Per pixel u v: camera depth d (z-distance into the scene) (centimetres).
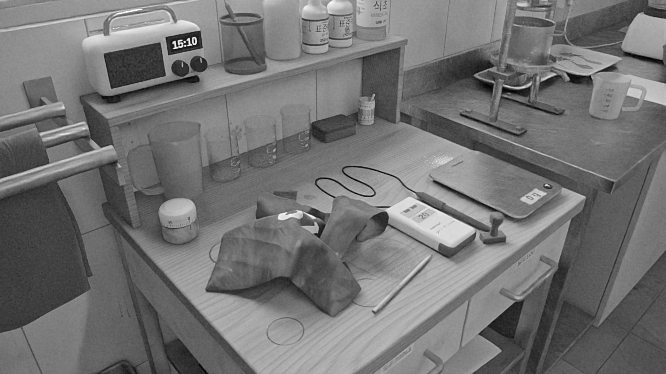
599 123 134.5
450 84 159.6
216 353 77.7
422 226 87.6
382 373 72.6
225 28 102.8
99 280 105.7
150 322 112.3
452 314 81.2
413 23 140.2
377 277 80.6
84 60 82.9
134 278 102.3
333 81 128.5
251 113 115.4
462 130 134.6
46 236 70.5
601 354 175.4
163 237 88.7
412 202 94.1
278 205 88.6
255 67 100.6
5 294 69.5
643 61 182.1
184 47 88.8
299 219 78.7
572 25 201.2
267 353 67.5
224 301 75.9
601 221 158.3
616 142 124.7
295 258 72.7
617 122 135.1
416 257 84.9
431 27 146.0
